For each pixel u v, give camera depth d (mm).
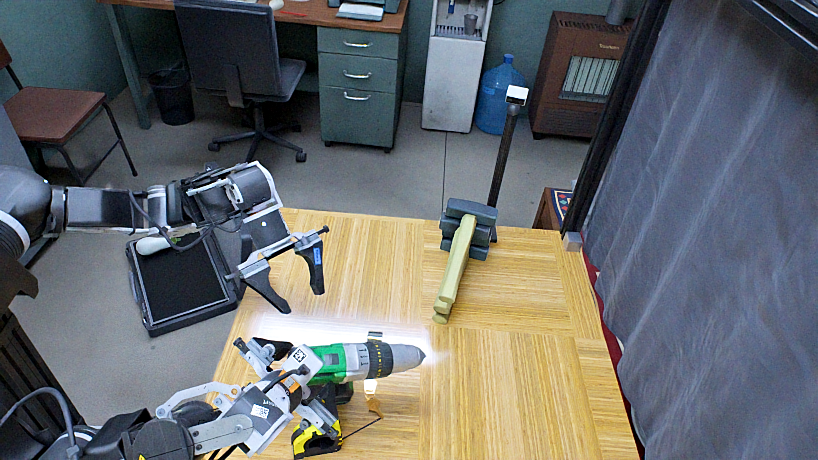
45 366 826
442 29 2890
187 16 2243
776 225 685
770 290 674
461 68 2970
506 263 1303
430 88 3067
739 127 788
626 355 1050
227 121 3193
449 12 2860
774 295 661
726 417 739
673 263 923
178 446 533
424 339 1113
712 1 888
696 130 877
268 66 2380
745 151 740
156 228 877
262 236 777
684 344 874
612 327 1158
